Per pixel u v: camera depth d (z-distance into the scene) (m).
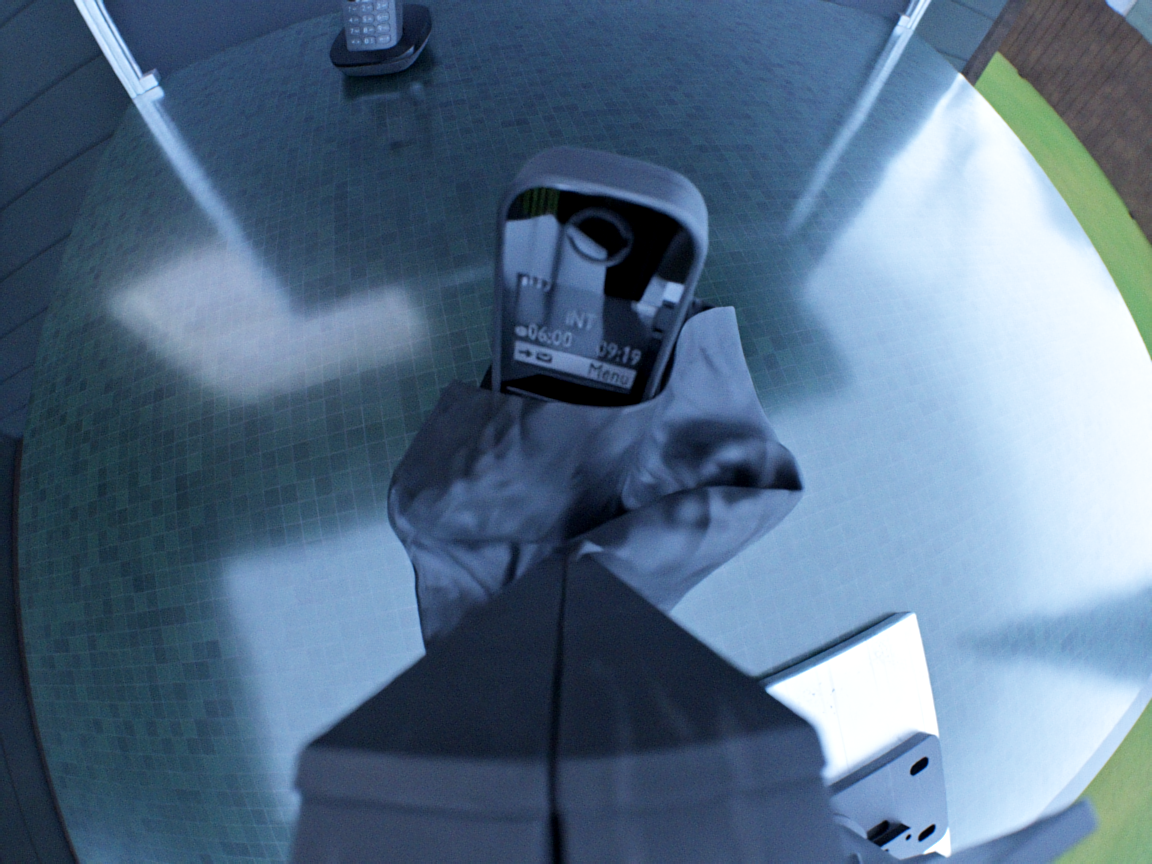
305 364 0.246
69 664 0.177
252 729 0.185
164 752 0.172
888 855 0.121
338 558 0.216
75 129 0.445
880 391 0.262
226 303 0.256
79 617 0.188
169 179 0.293
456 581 0.212
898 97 0.388
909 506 0.241
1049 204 0.371
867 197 0.318
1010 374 0.278
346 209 0.282
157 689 0.183
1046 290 0.316
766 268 0.284
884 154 0.343
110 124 0.483
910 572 0.229
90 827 0.142
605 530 0.129
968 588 0.226
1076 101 2.831
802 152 0.328
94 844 0.138
